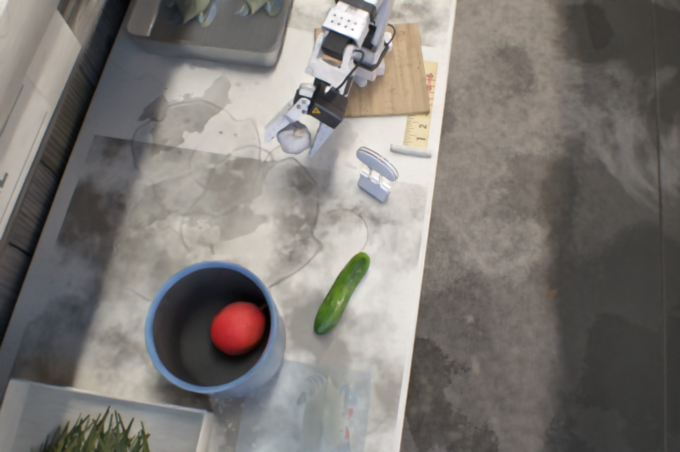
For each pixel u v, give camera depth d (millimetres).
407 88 975
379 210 908
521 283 1741
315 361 825
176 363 750
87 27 509
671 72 2009
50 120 477
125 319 850
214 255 884
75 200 919
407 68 990
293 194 919
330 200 915
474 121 1944
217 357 817
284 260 880
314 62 764
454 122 1943
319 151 946
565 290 1731
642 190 1847
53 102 466
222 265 714
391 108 961
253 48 943
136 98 987
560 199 1837
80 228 902
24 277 910
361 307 853
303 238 892
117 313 853
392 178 828
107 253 887
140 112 977
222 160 942
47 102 457
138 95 989
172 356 747
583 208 1825
